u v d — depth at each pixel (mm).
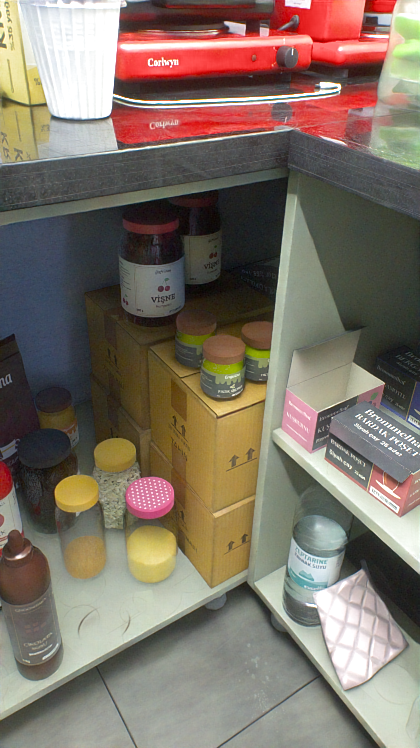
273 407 868
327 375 896
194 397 912
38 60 608
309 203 711
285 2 957
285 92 815
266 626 1155
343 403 835
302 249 742
